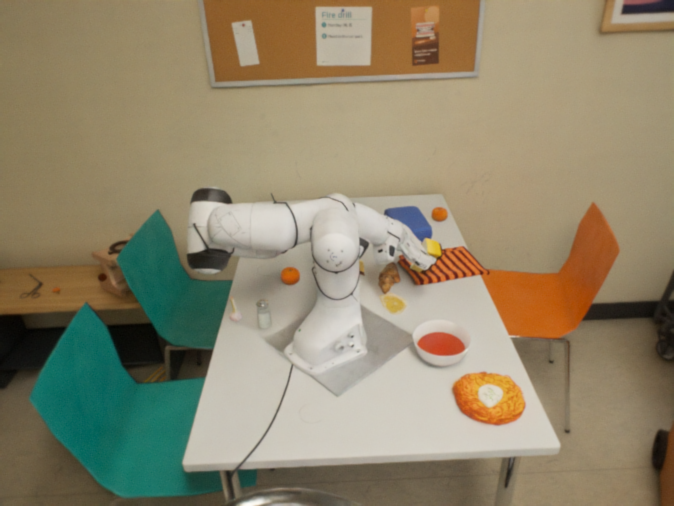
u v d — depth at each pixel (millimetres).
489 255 2437
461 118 2111
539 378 2300
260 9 1879
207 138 2122
